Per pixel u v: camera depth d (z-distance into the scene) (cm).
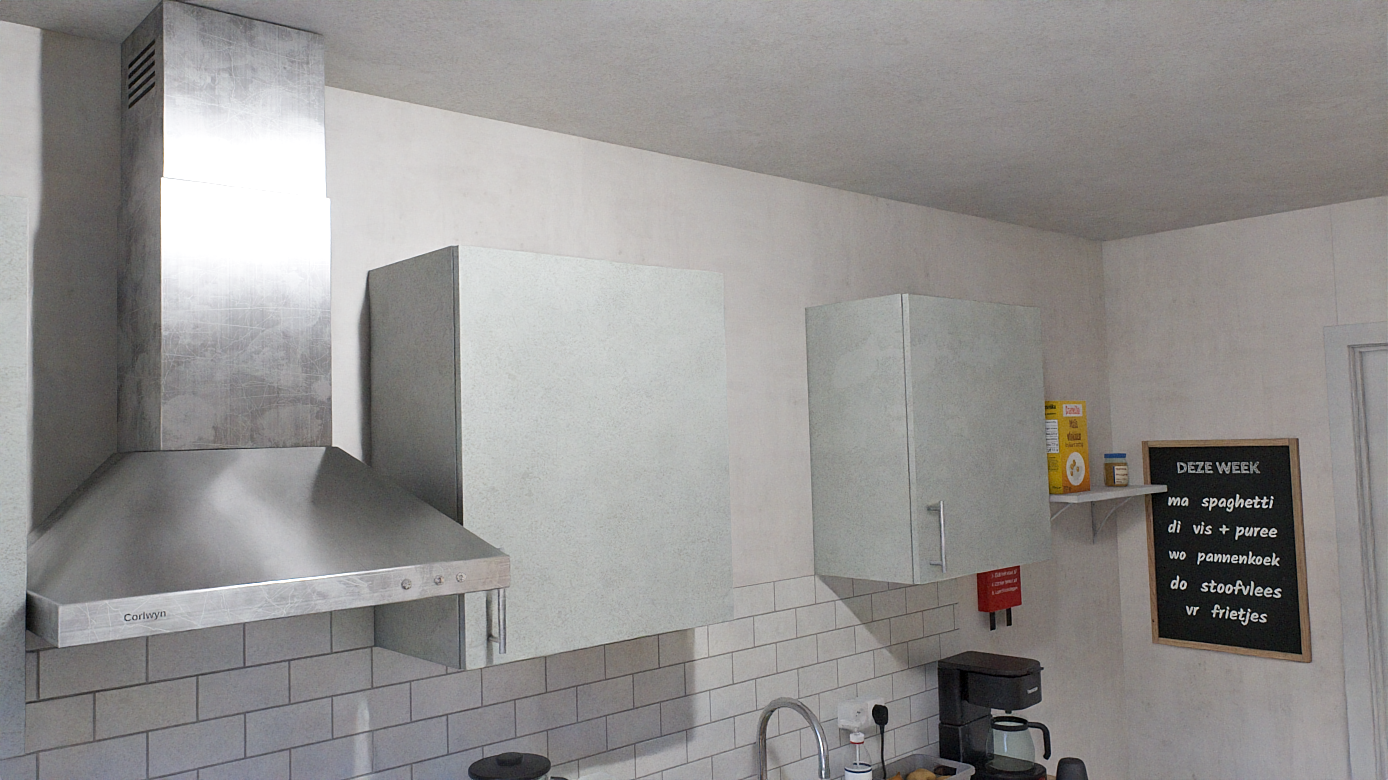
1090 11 171.7
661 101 211.3
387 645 191.1
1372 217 325.1
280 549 142.8
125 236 166.4
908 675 297.6
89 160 169.2
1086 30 180.0
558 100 208.7
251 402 159.6
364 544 150.2
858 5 166.5
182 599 129.6
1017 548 279.6
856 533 265.3
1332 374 331.4
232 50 161.4
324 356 167.5
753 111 219.6
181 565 133.6
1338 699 329.9
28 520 160.7
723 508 210.5
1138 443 378.2
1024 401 286.3
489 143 218.7
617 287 196.3
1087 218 344.7
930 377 258.8
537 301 184.4
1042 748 342.2
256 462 156.4
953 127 235.7
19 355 132.7
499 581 159.0
